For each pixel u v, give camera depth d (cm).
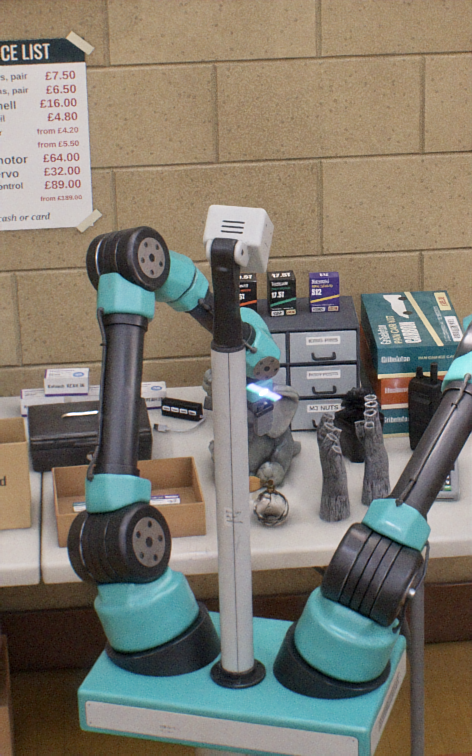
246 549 316.1
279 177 443.9
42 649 475.2
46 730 454.4
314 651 318.8
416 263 455.4
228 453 309.1
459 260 456.6
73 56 427.6
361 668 318.7
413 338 423.6
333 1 431.5
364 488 397.8
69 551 326.1
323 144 442.6
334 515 391.2
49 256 443.0
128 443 329.1
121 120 434.4
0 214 437.8
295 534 387.5
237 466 310.1
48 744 449.3
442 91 441.9
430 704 464.8
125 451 328.4
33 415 417.3
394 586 312.8
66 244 442.6
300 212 447.4
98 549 322.6
